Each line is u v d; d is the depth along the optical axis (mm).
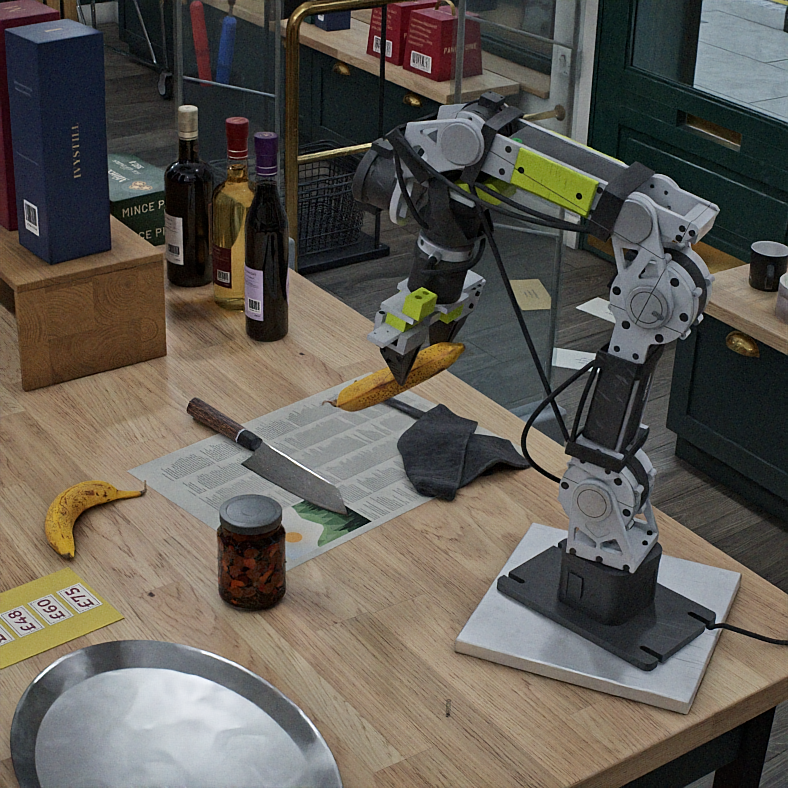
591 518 1535
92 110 1985
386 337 1511
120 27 6676
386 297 4484
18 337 2016
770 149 4094
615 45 4509
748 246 4271
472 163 1445
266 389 2079
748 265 3562
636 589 1570
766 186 4157
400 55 5009
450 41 4835
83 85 1961
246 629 1590
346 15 5421
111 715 1449
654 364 1502
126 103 6158
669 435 3787
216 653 1551
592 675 1511
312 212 4854
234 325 2259
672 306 1403
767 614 1641
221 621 1601
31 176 2008
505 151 1431
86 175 2017
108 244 2083
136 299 2093
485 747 1434
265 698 1471
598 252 4810
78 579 1657
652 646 1539
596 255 4838
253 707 1470
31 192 2021
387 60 5061
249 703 1475
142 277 2084
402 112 5006
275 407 2033
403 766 1406
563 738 1449
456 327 1629
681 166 4409
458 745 1436
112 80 6458
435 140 1522
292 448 1935
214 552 1718
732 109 4180
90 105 1980
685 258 1423
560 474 1901
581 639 1564
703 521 3428
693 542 1769
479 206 1461
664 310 1403
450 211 1477
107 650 1521
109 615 1600
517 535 1772
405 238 4909
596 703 1498
